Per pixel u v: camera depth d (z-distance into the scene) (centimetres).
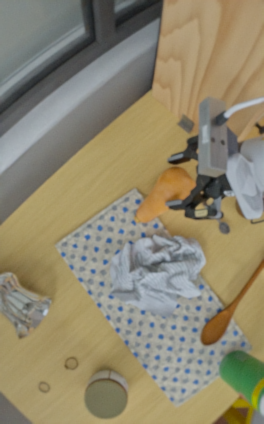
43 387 54.6
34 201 62.2
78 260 59.5
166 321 57.3
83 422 53.2
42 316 57.2
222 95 49.6
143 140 65.0
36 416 53.3
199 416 53.6
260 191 42.3
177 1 39.3
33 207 61.9
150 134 65.3
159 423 53.4
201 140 37.8
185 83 54.7
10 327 57.0
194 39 43.8
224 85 47.3
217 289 59.0
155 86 63.0
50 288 58.7
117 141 64.9
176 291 55.3
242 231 61.3
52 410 53.7
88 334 57.0
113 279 57.4
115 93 83.7
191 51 46.6
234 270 59.7
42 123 66.8
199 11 38.1
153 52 80.3
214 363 55.5
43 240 60.6
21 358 55.8
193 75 51.2
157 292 56.8
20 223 61.2
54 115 67.2
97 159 64.1
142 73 85.7
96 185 62.9
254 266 59.9
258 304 58.3
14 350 56.1
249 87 43.3
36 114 67.2
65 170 63.5
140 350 56.1
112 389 46.8
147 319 57.3
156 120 66.1
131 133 65.3
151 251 57.2
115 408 46.1
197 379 54.9
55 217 61.5
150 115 66.3
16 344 56.3
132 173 63.5
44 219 61.4
